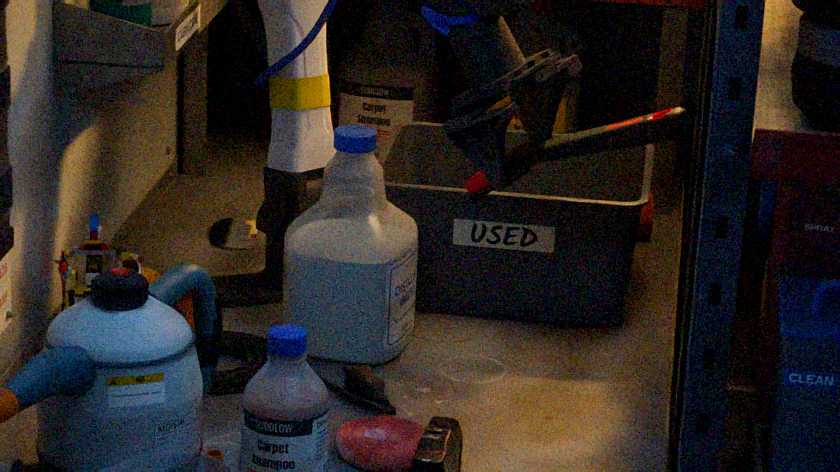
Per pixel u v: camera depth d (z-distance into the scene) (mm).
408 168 2590
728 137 1532
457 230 2383
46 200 2256
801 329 2099
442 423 2015
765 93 1654
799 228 2226
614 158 2564
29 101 2167
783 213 2229
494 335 2379
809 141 1523
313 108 2378
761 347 2337
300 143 2378
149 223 2662
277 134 2400
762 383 2296
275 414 1913
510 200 2361
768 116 1597
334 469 2052
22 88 2140
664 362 2330
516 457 2095
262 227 2428
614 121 3147
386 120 2889
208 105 2997
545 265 2387
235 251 2585
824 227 2223
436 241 2392
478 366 2297
